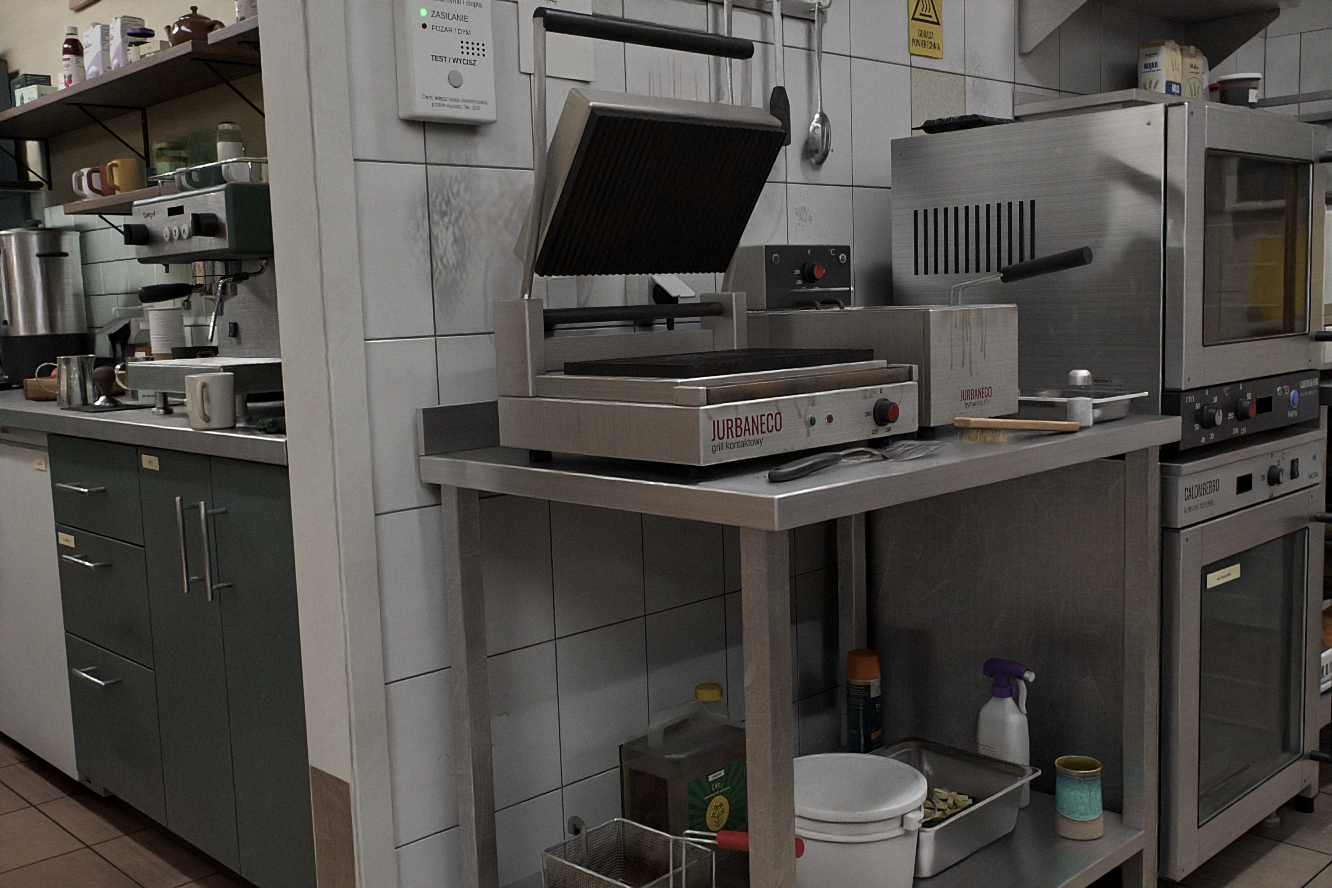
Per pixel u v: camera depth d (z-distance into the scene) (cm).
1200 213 209.8
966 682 243.8
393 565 189.7
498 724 204.8
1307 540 249.1
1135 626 211.2
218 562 224.3
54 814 289.9
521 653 207.1
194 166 245.4
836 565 261.8
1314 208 242.8
